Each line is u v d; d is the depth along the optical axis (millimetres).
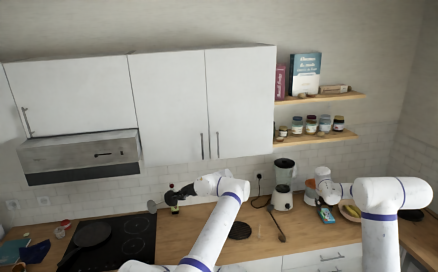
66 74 1342
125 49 1650
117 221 1986
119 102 1436
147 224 1941
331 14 1761
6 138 1414
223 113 1551
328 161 2197
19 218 1964
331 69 1908
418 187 1049
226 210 1098
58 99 1381
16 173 1495
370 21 1818
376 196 1052
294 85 1734
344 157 2207
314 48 1831
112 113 1453
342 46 1855
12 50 1555
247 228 1864
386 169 2327
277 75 1629
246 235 1800
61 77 1343
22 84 1327
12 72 1299
